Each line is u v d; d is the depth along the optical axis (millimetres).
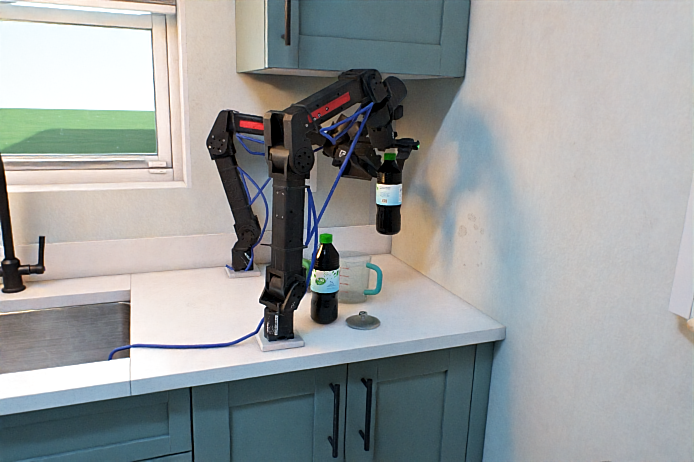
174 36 1544
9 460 976
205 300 1358
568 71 1037
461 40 1329
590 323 1021
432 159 1532
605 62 955
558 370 1108
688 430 847
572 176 1043
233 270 1553
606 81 956
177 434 1070
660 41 854
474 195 1351
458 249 1433
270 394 1122
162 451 1067
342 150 1449
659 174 869
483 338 1243
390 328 1228
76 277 1487
